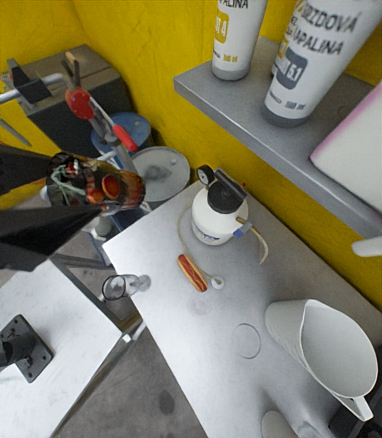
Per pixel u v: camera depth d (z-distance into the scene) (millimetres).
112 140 530
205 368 429
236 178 688
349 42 134
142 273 532
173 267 537
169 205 632
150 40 610
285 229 579
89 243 1501
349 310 473
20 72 543
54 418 385
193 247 562
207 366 431
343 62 148
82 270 1404
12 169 169
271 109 204
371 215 162
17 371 423
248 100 242
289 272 520
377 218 160
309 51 146
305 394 403
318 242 529
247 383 415
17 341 409
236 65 239
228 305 487
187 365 433
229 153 628
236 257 544
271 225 587
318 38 137
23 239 135
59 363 428
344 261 490
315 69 153
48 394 403
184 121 755
